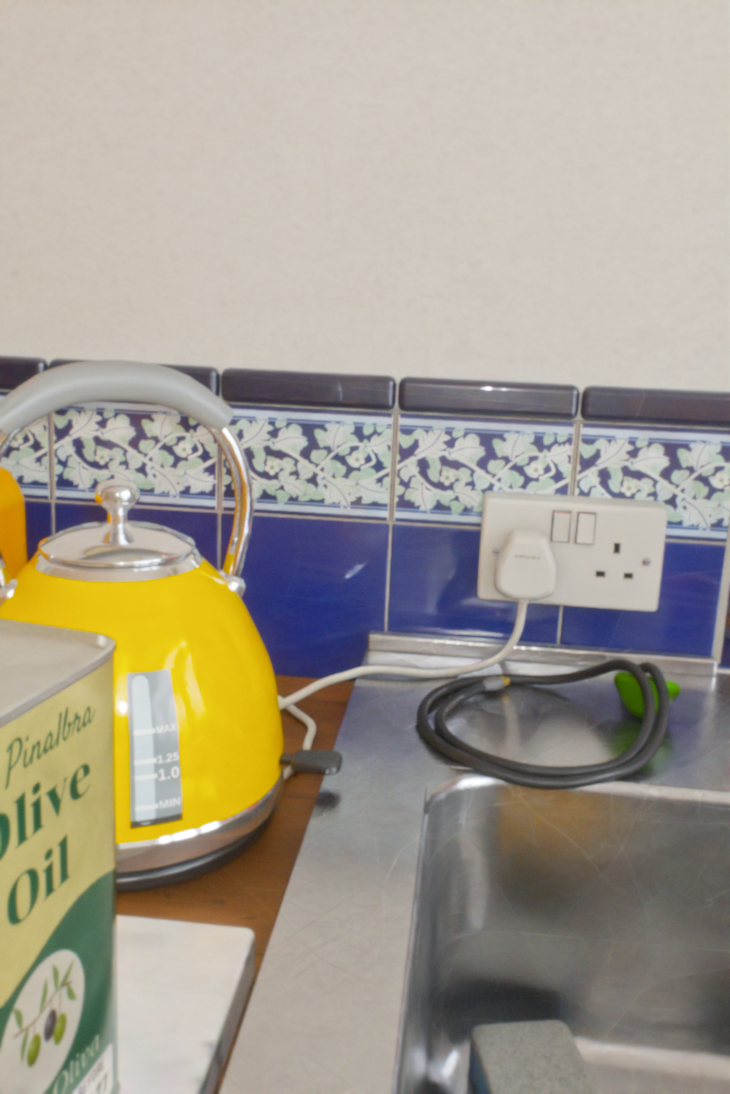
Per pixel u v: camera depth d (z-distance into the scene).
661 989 0.694
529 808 0.681
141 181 0.858
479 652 0.891
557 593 0.854
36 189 0.869
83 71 0.844
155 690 0.572
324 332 0.869
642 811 0.673
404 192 0.837
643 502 0.852
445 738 0.716
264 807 0.630
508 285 0.845
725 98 0.797
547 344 0.852
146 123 0.848
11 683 0.337
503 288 0.846
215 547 0.913
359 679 0.832
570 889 0.688
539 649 0.885
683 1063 0.692
